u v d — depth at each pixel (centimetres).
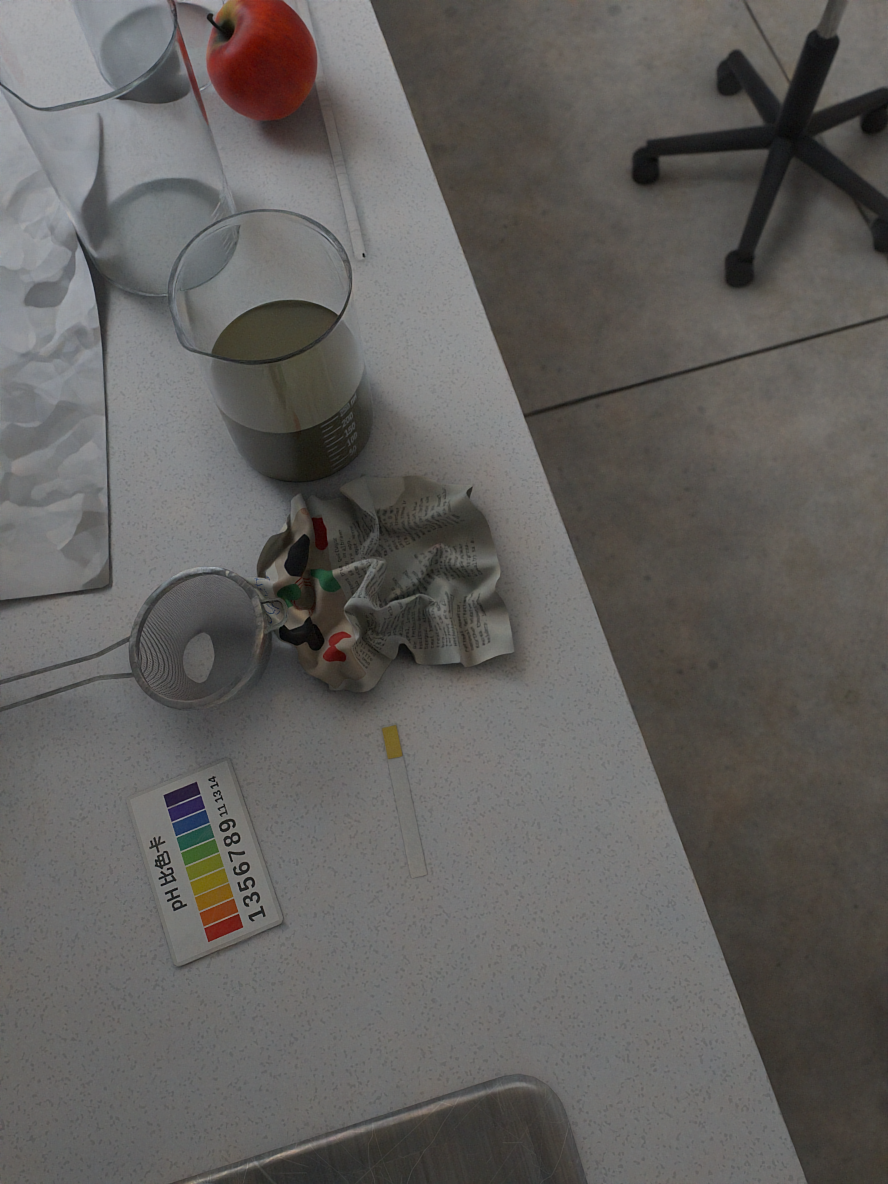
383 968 46.1
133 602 52.8
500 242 171.0
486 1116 43.5
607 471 155.0
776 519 151.3
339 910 47.0
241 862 47.8
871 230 167.3
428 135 179.8
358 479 53.7
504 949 46.2
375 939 46.5
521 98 182.2
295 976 46.1
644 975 45.7
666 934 46.3
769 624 145.5
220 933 46.7
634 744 49.4
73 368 57.9
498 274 168.7
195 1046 45.2
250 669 46.9
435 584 51.9
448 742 49.7
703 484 153.8
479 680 50.8
